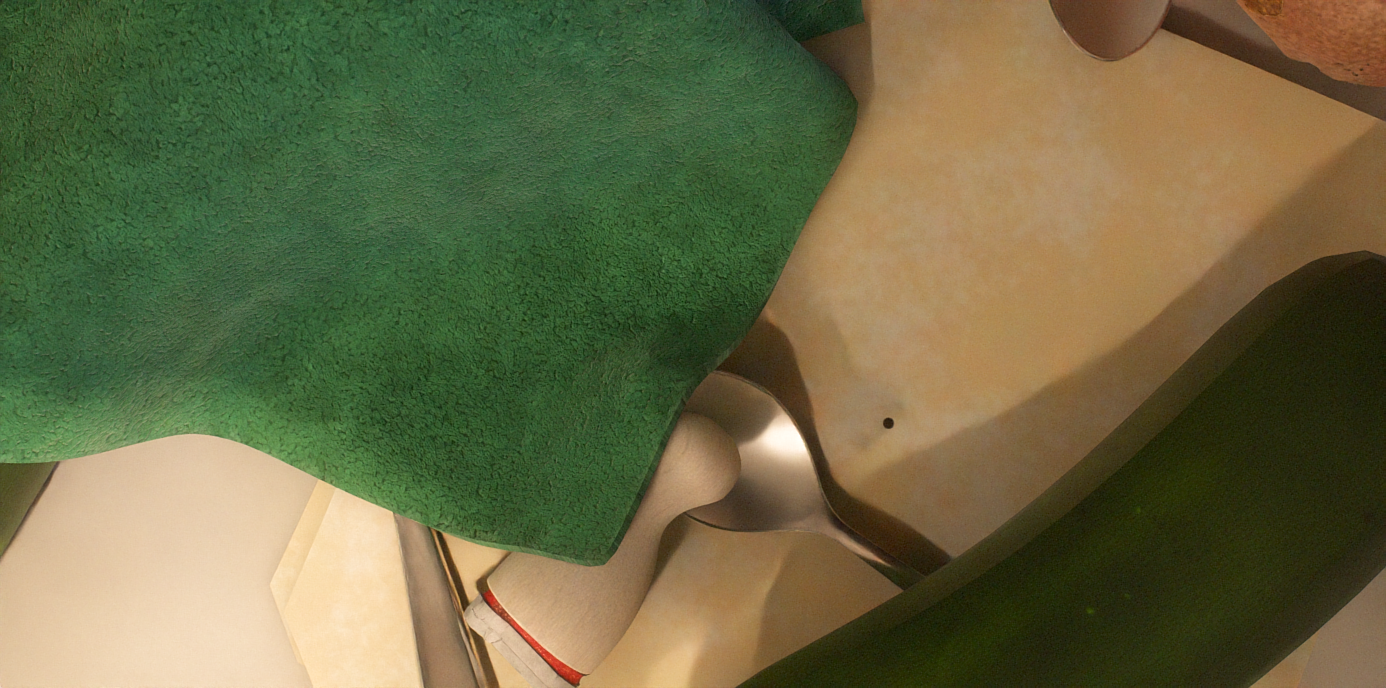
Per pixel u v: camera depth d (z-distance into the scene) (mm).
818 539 447
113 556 452
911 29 450
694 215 446
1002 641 402
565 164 429
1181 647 402
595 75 408
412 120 401
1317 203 450
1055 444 448
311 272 430
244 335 435
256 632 452
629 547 427
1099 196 450
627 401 432
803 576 447
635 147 431
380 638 446
